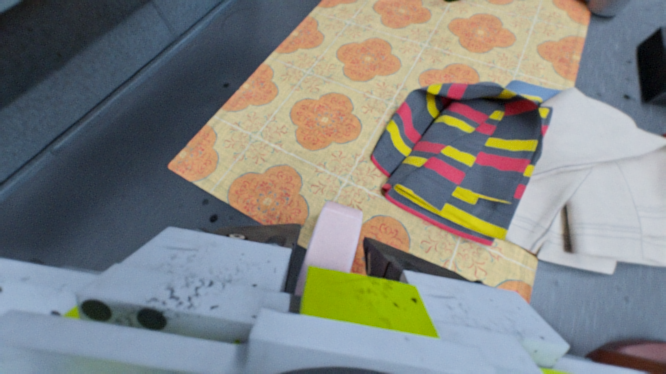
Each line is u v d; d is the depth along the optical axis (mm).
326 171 260
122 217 249
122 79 325
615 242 198
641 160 232
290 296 61
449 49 332
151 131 295
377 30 356
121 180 268
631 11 348
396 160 259
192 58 349
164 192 259
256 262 72
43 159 291
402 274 83
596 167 223
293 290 213
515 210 206
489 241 211
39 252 238
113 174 272
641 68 303
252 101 308
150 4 316
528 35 336
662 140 215
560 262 209
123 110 312
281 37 360
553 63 312
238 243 79
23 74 248
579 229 202
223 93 317
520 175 209
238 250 76
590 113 228
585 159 213
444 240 224
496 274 210
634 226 197
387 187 228
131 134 295
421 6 375
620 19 342
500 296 81
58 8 249
